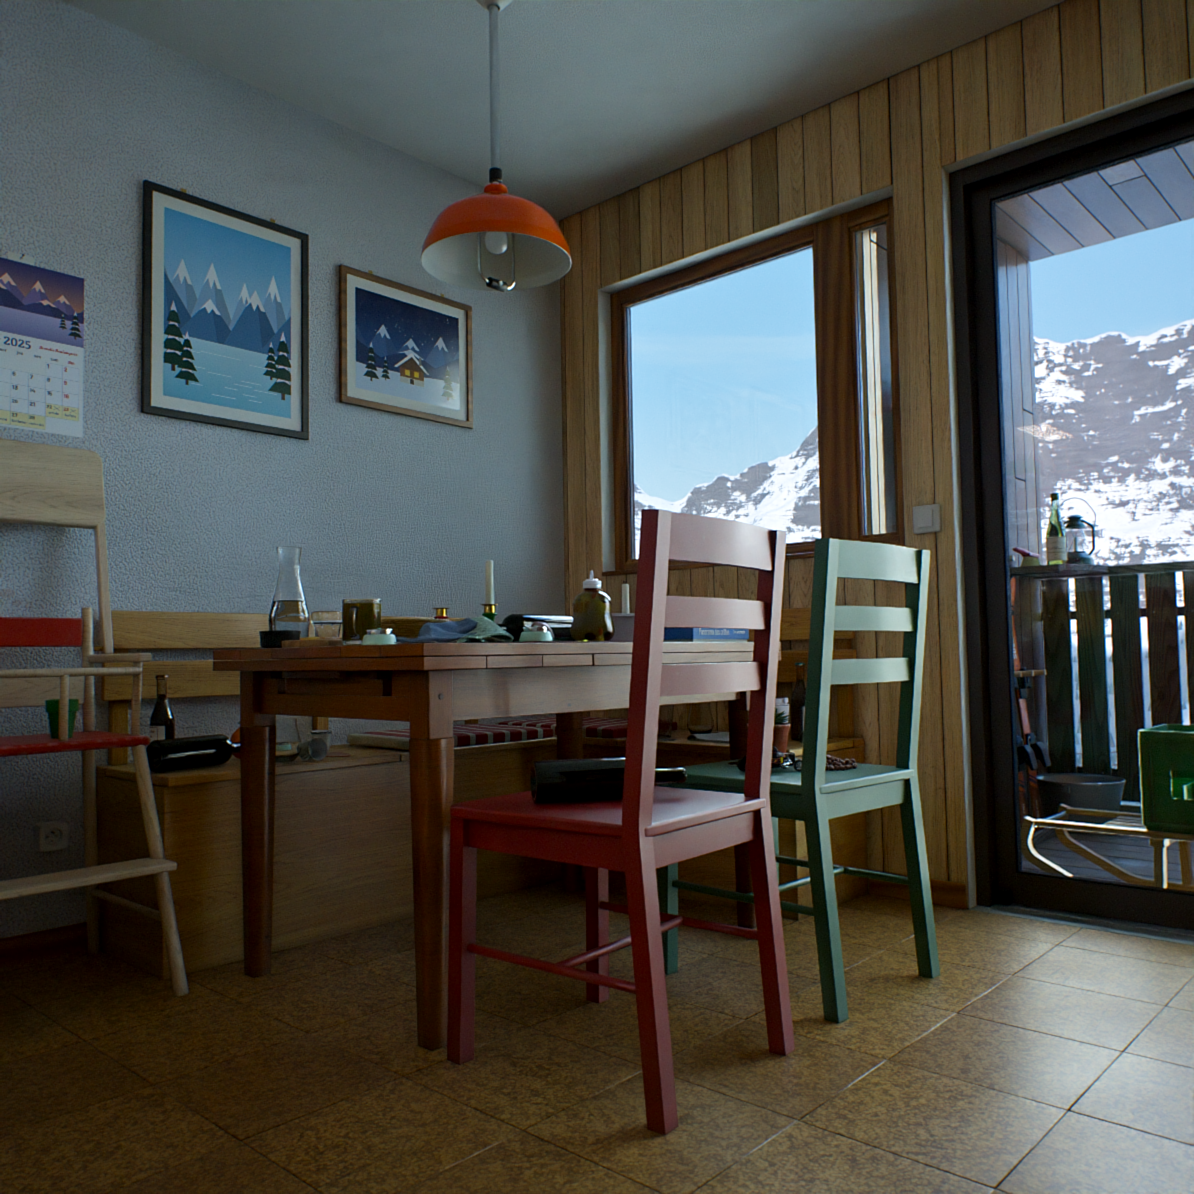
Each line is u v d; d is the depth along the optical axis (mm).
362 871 2660
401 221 3365
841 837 2857
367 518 3205
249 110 2967
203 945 2330
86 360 2586
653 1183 1355
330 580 3092
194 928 2317
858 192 3049
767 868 1810
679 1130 1505
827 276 3199
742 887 2616
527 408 3761
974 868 2801
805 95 3083
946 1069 1708
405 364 3335
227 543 2848
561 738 3074
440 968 1845
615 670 2266
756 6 2655
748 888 2603
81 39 2617
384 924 2704
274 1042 1880
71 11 2602
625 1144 1464
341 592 3119
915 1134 1480
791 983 2165
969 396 2851
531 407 3777
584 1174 1382
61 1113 1598
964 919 2656
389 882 2722
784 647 3182
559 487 3869
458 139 3309
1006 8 2681
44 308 2515
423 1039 1841
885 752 2937
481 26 2719
